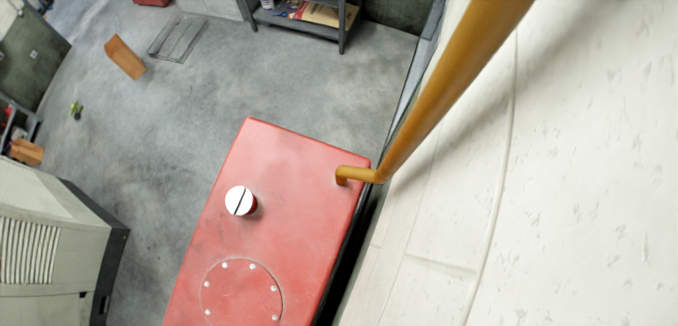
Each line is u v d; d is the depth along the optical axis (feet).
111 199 6.264
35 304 2.683
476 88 0.892
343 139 6.816
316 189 2.600
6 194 2.467
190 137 6.797
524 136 0.480
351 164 2.671
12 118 5.178
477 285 0.459
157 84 7.279
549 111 0.407
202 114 6.984
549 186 0.354
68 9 8.999
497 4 0.381
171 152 6.675
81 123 6.933
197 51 7.597
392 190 2.238
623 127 0.218
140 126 6.887
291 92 7.169
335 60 7.468
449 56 0.583
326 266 2.405
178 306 2.243
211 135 6.815
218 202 2.548
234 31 7.797
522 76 0.550
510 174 0.494
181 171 6.535
